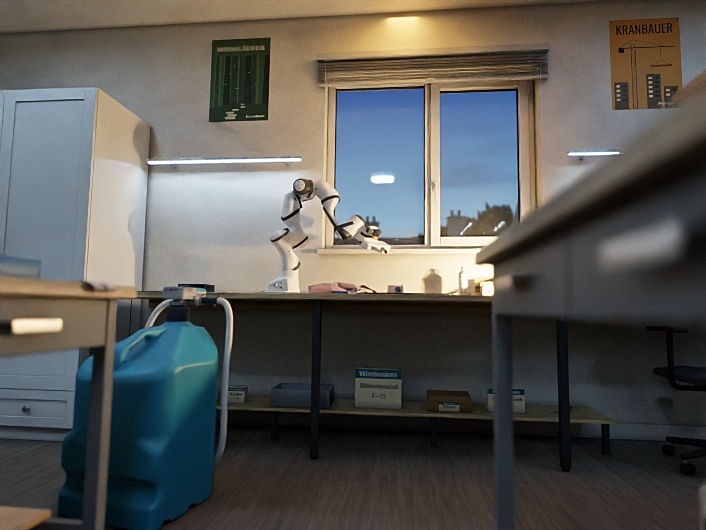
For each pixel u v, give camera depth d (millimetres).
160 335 1821
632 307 468
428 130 3158
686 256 380
